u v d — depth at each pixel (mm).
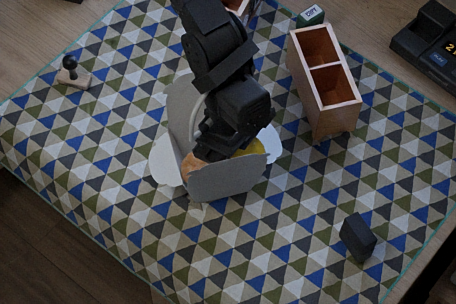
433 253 1343
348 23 1575
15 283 2074
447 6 1603
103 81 1493
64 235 2142
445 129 1461
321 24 1442
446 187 1403
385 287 1311
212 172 1235
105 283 2080
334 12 1588
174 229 1348
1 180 2217
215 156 1241
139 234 1345
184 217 1362
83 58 1517
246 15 1481
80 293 2065
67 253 2118
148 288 2076
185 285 1320
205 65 1091
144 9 1578
